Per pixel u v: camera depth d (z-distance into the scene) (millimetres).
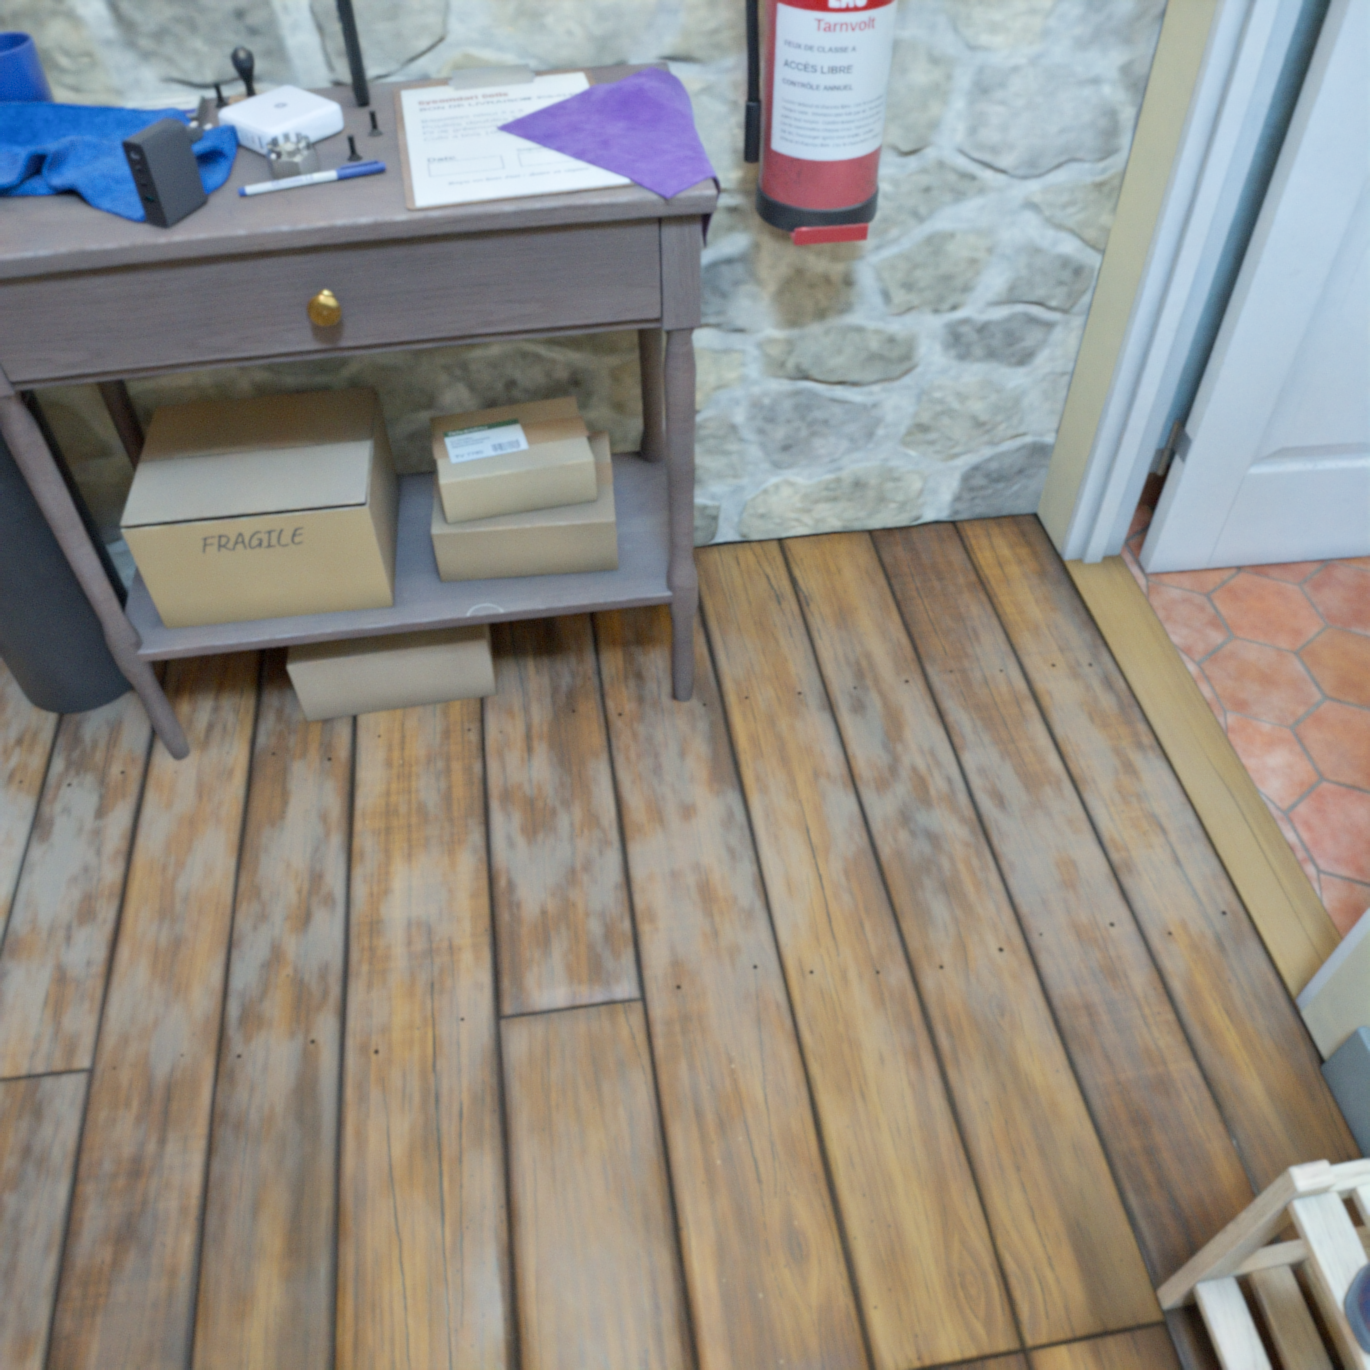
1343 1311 869
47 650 1630
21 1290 1193
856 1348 1161
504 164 1186
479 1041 1387
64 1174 1277
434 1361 1154
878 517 1983
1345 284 1548
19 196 1170
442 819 1601
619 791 1634
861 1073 1358
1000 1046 1378
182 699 1749
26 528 1498
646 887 1528
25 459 1268
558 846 1572
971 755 1672
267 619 1545
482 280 1196
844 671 1781
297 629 1533
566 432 1547
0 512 1462
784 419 1809
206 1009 1413
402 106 1293
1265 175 1612
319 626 1536
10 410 1228
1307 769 1650
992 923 1489
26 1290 1193
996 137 1519
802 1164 1288
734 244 1587
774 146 1354
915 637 1828
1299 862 1545
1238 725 1705
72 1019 1403
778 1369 1150
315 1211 1253
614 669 1786
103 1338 1163
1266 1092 1334
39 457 1275
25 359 1178
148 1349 1157
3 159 1204
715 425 1805
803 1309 1187
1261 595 1888
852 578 1917
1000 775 1648
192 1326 1179
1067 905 1506
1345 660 1791
